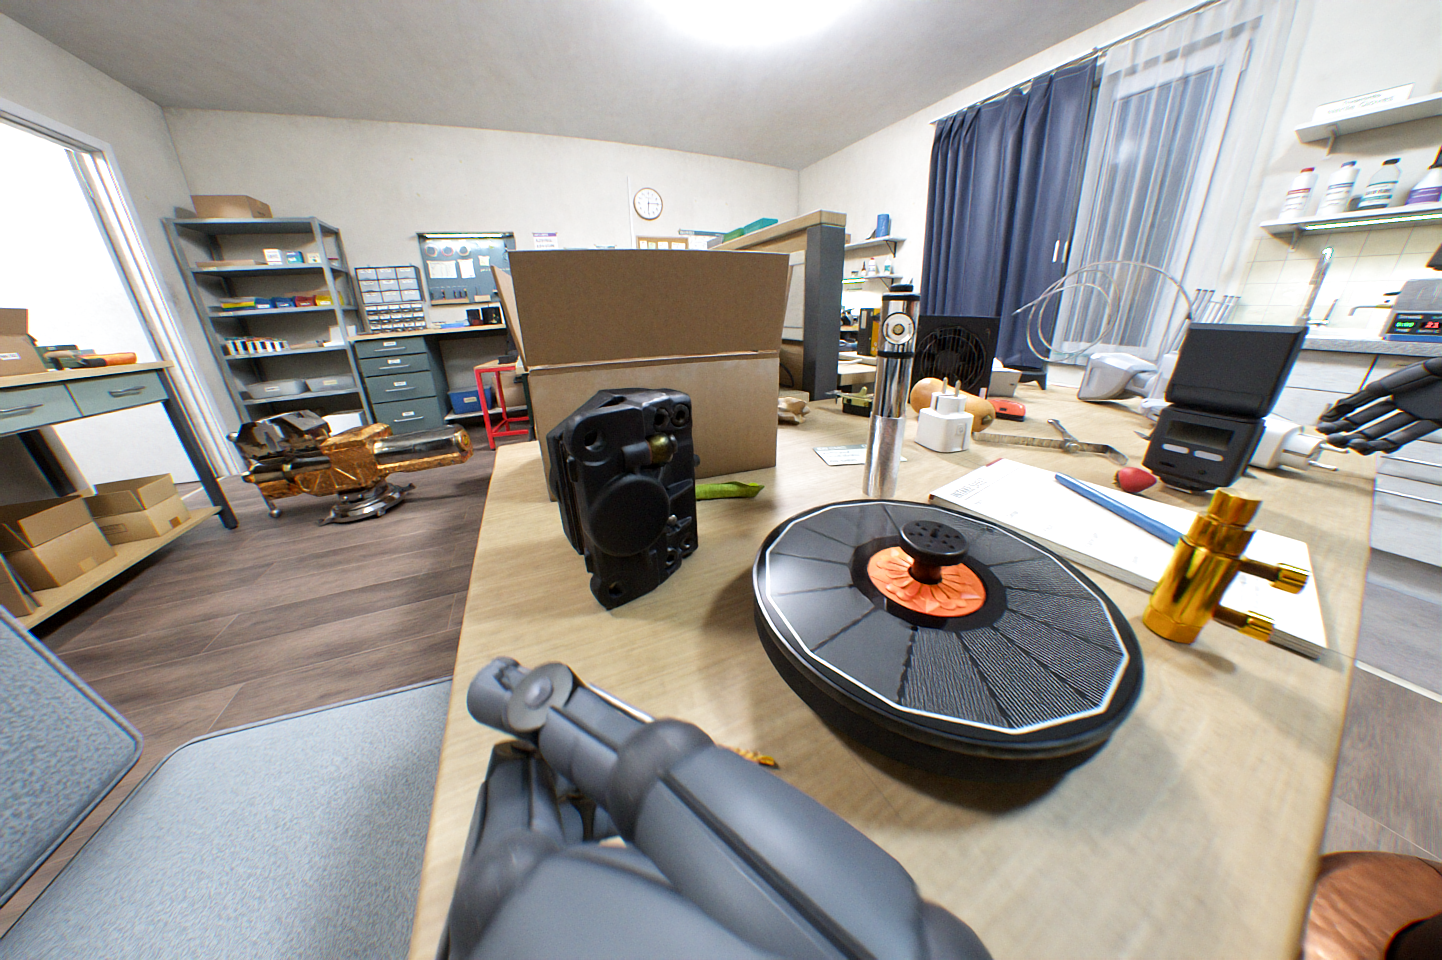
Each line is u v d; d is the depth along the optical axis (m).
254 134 2.315
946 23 1.864
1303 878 0.084
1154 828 0.099
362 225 2.759
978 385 0.598
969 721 0.104
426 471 2.404
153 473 2.197
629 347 0.305
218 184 2.312
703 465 0.365
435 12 1.691
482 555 0.253
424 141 2.758
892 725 0.108
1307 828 0.093
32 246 1.682
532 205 3.241
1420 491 0.979
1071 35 1.873
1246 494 0.140
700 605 0.208
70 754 0.278
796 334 0.715
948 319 0.582
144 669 0.924
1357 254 1.244
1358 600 0.175
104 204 1.761
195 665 0.948
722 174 3.859
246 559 1.452
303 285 2.708
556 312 0.273
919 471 0.373
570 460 0.179
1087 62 1.812
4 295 1.696
